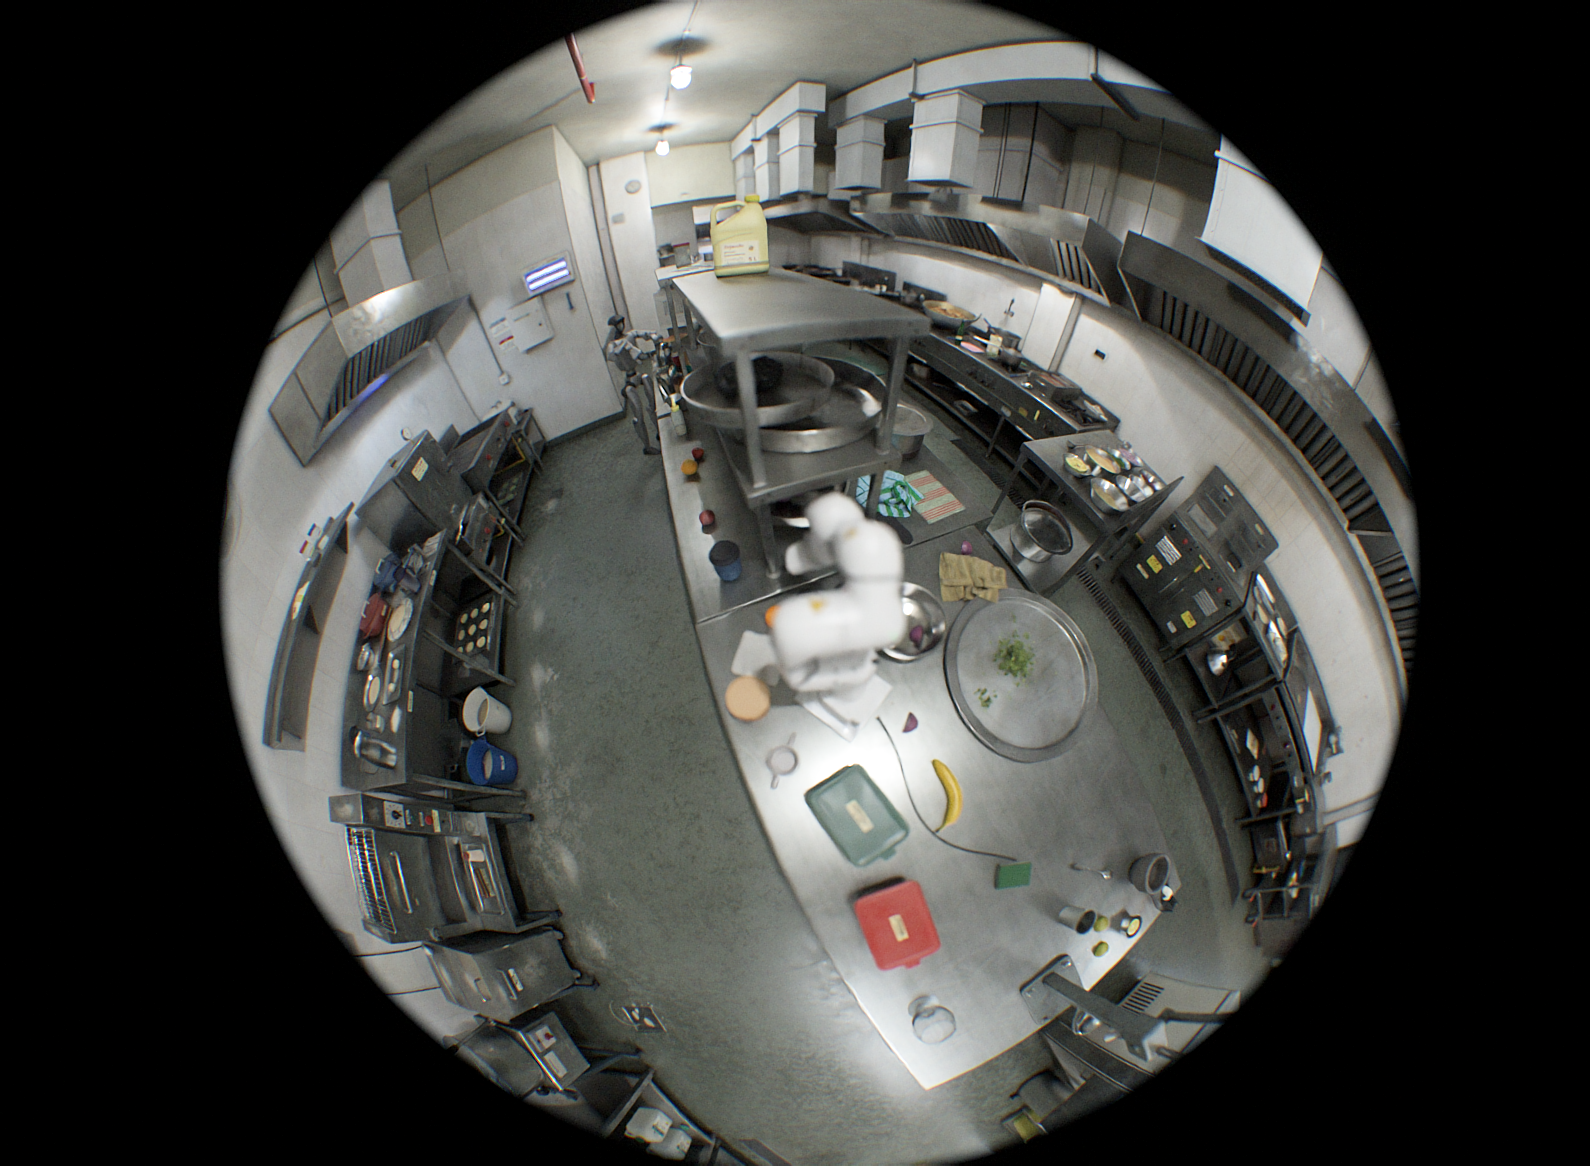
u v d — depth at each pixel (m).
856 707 0.727
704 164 2.216
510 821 1.052
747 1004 0.751
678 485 1.308
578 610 1.917
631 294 3.465
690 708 1.628
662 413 1.664
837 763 0.731
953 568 1.037
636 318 3.813
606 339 2.797
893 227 2.833
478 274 1.188
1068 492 1.444
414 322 0.799
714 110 1.065
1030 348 2.444
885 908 0.478
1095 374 2.060
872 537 0.393
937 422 3.196
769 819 0.653
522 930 0.588
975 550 1.093
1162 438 1.720
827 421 0.906
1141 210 0.727
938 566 1.052
